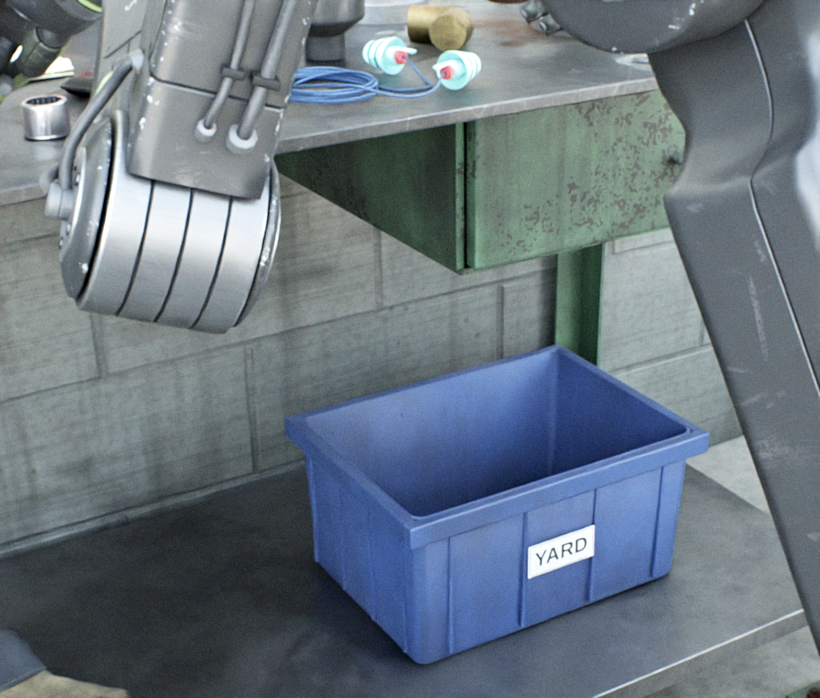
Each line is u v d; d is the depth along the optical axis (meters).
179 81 0.549
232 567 1.707
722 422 2.358
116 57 0.699
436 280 1.929
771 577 1.657
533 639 1.560
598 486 1.512
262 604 1.634
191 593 1.657
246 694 1.483
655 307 2.165
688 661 1.522
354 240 1.834
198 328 0.619
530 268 2.006
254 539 1.764
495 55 1.182
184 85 0.550
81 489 1.780
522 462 1.828
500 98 1.046
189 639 1.574
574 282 2.025
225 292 0.595
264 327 1.819
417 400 1.701
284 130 0.978
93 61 1.208
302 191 1.769
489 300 1.993
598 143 1.142
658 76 0.684
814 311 0.612
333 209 1.798
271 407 1.879
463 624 1.518
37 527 1.770
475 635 1.536
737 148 0.647
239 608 1.628
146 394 1.772
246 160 0.573
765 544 1.723
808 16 0.611
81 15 0.838
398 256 1.881
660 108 1.160
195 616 1.615
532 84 1.085
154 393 1.777
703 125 0.667
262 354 1.836
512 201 1.122
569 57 1.171
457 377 1.719
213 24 0.539
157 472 1.828
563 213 1.153
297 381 1.883
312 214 1.785
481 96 1.053
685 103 0.675
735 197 0.623
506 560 1.508
